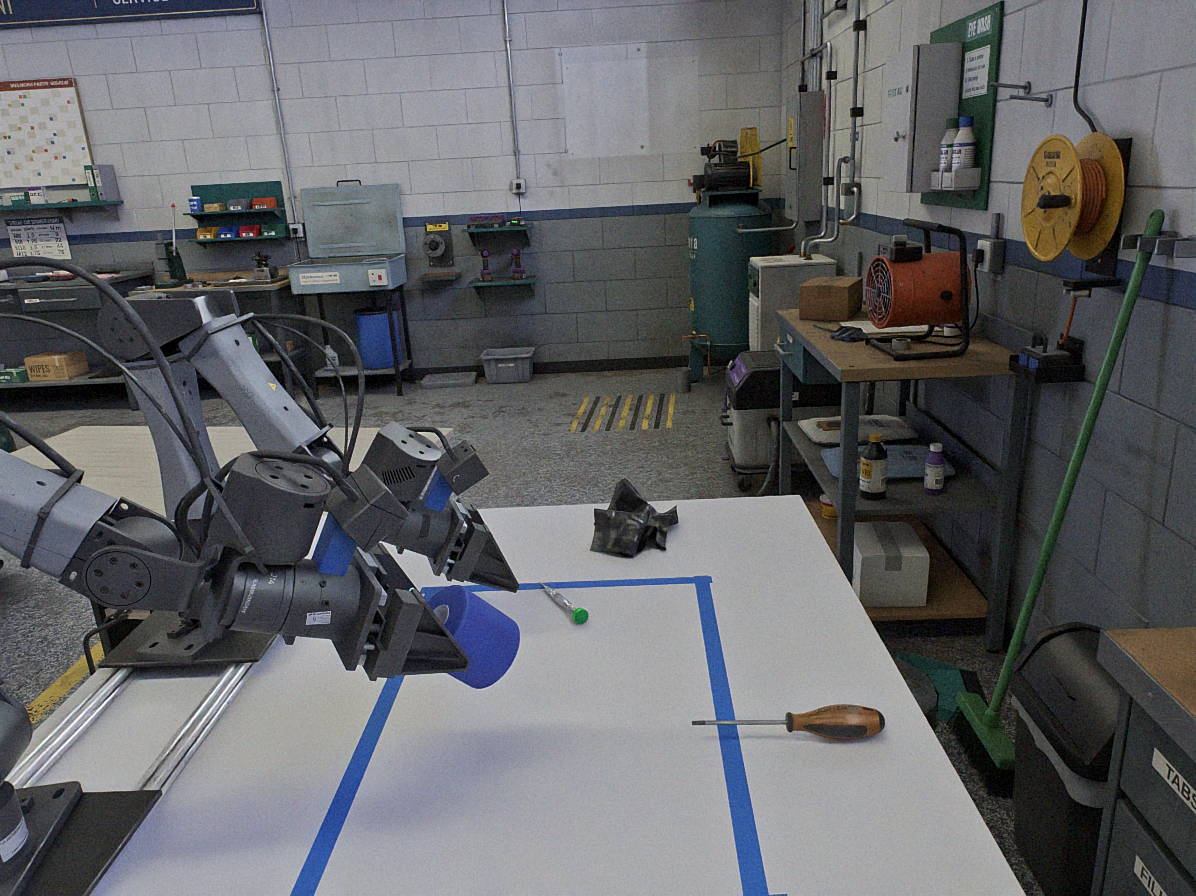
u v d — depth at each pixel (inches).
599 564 49.54
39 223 242.61
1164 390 68.88
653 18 223.71
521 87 229.44
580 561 50.05
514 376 242.77
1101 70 75.93
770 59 226.12
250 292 247.67
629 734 34.50
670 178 235.75
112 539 24.39
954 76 106.08
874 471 98.07
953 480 104.08
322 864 28.73
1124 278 73.75
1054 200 71.19
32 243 244.36
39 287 232.53
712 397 217.69
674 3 222.62
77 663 109.07
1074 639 67.15
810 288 117.14
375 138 234.14
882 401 147.24
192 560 40.51
